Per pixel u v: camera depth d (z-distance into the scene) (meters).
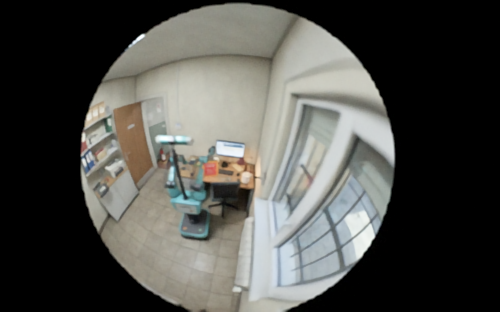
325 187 0.338
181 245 1.432
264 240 0.813
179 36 0.609
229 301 0.706
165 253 1.219
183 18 0.292
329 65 0.203
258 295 0.389
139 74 1.503
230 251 1.487
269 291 0.393
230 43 0.957
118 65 0.540
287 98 0.713
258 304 0.312
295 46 0.420
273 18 0.340
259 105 1.791
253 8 0.242
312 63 0.302
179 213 1.973
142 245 1.165
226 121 2.005
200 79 1.640
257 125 1.976
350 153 0.255
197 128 2.133
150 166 2.701
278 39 0.696
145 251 1.095
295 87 0.558
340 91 0.204
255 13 0.312
